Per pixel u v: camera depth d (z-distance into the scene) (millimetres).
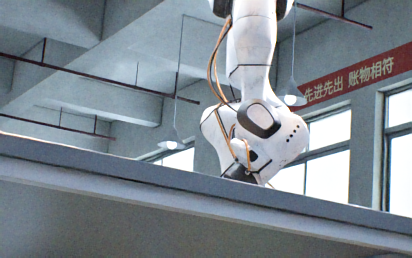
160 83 13486
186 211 1629
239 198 1664
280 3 2479
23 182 1497
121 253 2447
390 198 9445
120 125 15319
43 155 1491
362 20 10179
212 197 1648
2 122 13889
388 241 1833
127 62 12722
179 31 10872
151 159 14388
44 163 1498
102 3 10428
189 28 10950
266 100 2491
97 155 1539
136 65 12812
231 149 2308
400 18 9622
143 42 10599
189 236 2091
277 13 2493
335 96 10322
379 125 9666
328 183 10339
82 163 1522
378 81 9721
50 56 11729
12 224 2122
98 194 1544
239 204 1674
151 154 14229
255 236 2022
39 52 12149
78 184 1523
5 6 9834
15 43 12342
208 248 2243
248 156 2174
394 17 9710
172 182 1601
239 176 2206
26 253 2597
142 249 2346
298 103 8428
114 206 1811
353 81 10092
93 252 2470
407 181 9277
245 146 2186
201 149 12757
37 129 14995
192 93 13323
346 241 1800
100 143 15510
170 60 10737
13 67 12997
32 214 1972
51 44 11790
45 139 15031
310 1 10310
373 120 9669
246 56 2362
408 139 9389
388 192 9474
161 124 13995
